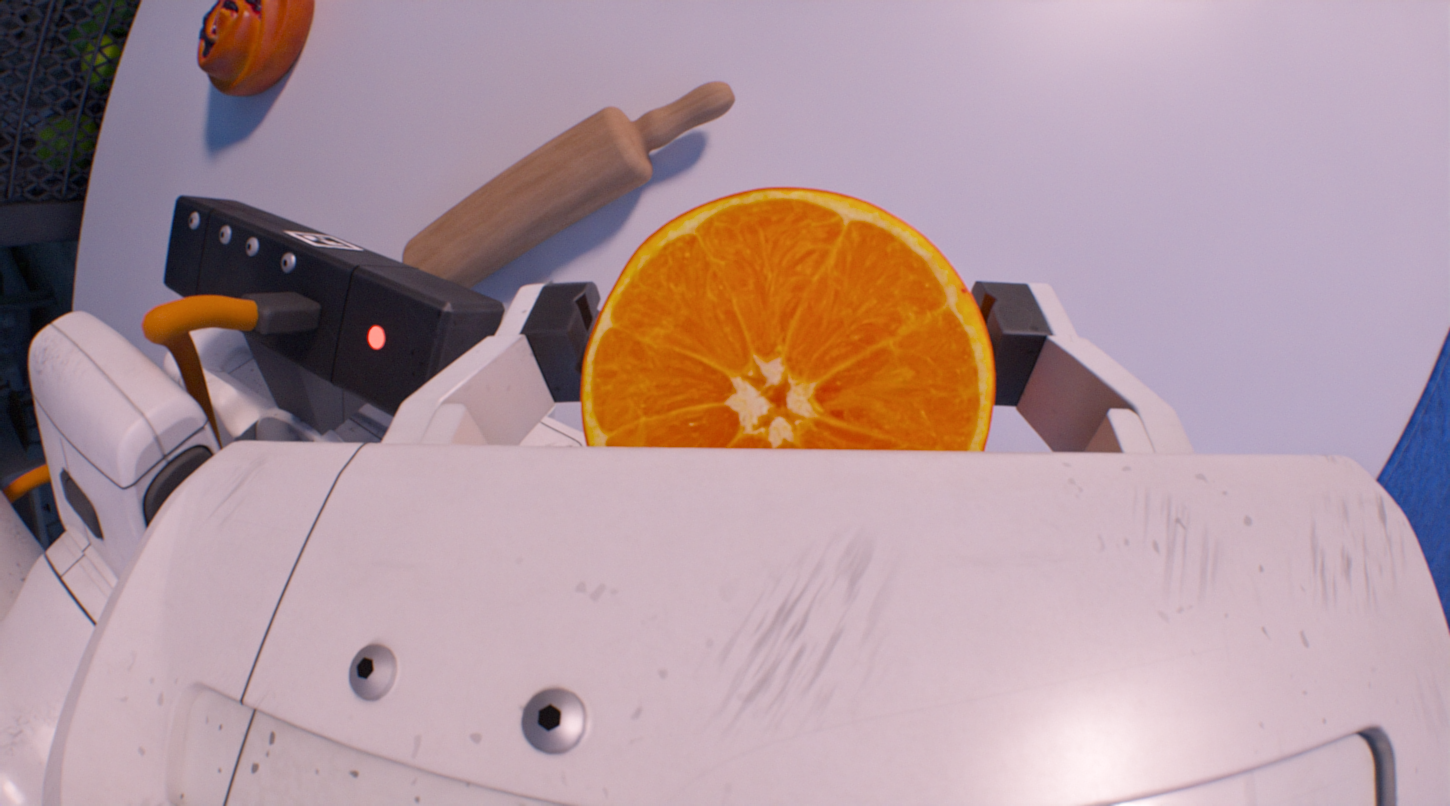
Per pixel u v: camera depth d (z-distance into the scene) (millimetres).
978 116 223
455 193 276
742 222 86
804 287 86
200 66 224
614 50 242
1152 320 232
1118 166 215
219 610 51
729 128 246
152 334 68
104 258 349
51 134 329
